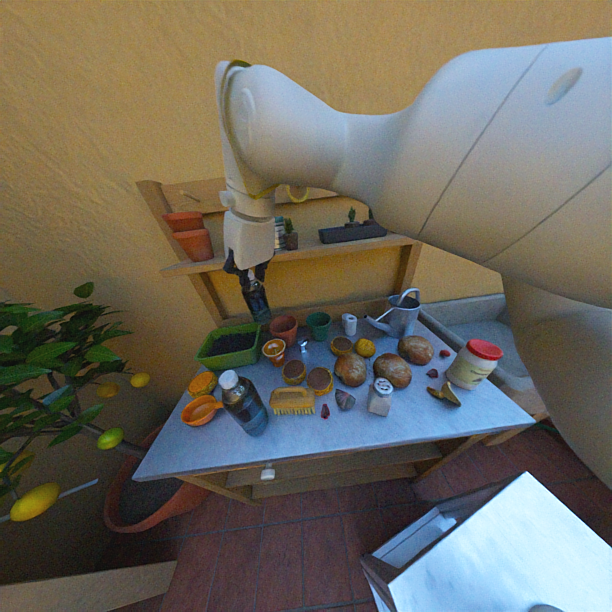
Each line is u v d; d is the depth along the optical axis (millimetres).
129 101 364
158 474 324
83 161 411
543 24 351
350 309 660
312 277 644
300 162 153
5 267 534
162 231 512
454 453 505
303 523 732
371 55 356
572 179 56
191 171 438
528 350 136
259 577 634
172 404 1081
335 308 651
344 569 628
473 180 71
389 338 572
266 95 114
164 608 603
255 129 125
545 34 359
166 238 524
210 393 466
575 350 104
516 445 872
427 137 75
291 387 359
